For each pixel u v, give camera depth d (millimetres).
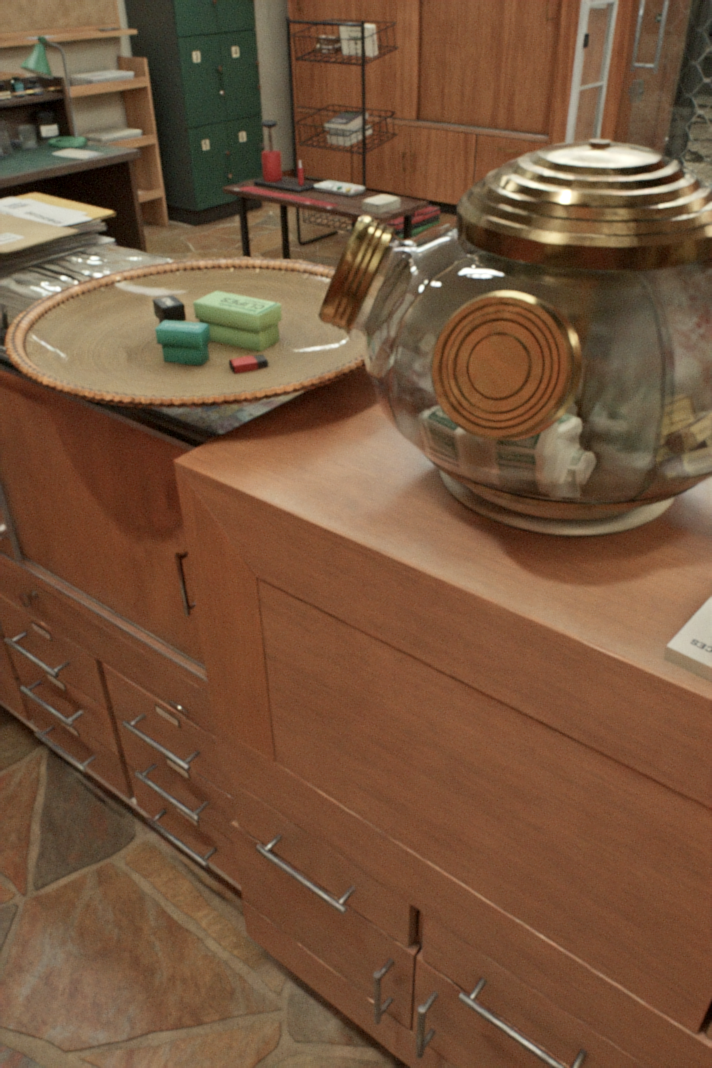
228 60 5070
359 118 4585
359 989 1247
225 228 5333
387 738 911
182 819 1511
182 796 1463
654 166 686
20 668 1680
